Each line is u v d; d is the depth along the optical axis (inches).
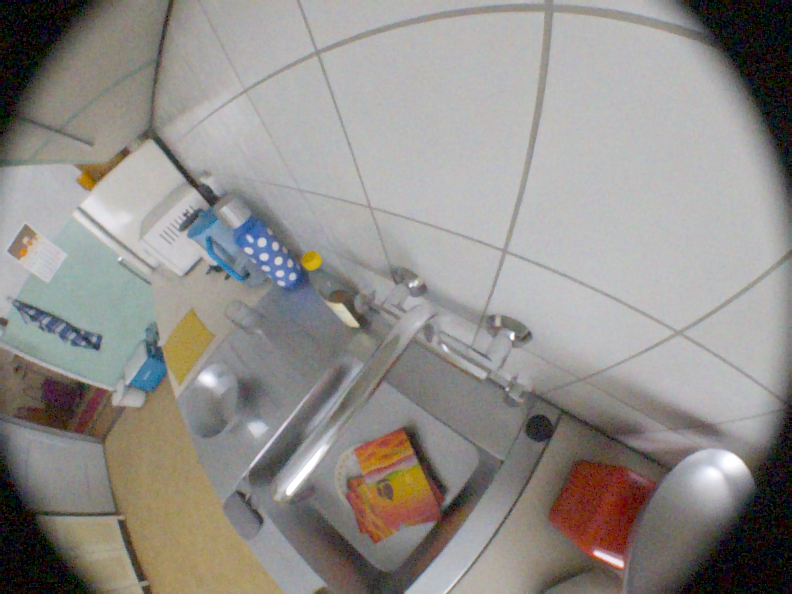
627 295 4.43
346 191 9.45
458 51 3.04
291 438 18.06
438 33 2.91
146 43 5.37
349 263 16.92
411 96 4.41
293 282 23.92
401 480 15.81
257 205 21.01
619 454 9.62
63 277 35.21
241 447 15.85
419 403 15.28
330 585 9.26
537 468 11.05
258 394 18.34
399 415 20.65
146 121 21.51
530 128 3.48
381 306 11.66
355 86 4.92
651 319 4.23
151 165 31.52
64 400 61.11
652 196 2.67
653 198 2.67
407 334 6.40
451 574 8.65
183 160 30.64
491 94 3.41
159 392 62.00
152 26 4.44
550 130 3.25
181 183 38.22
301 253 24.92
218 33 4.92
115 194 28.02
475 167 5.01
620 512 5.29
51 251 30.33
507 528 9.53
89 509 28.66
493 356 8.90
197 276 32.11
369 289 12.05
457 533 10.11
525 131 3.59
